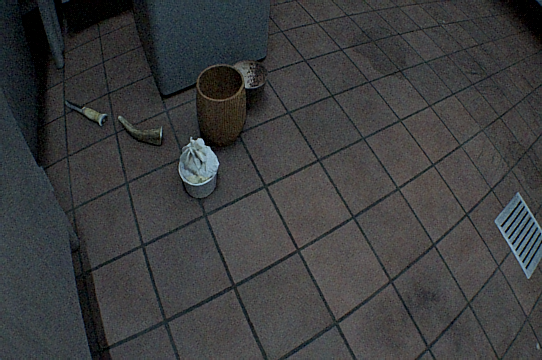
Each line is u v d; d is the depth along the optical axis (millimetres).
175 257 675
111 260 656
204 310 624
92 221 698
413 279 682
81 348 387
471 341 605
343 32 1145
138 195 744
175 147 823
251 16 877
